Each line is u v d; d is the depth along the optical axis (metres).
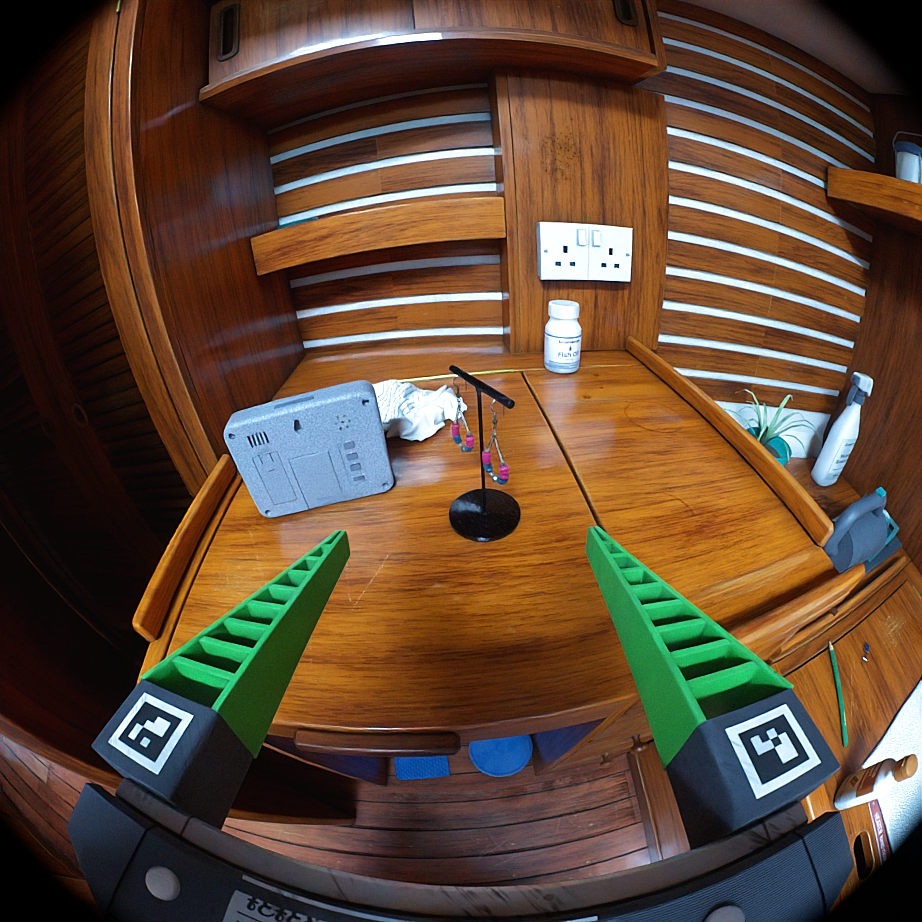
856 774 0.116
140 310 0.257
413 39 0.218
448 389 0.451
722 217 0.422
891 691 0.176
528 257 0.489
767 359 0.549
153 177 0.200
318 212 0.524
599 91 0.322
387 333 0.663
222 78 0.213
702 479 0.307
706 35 0.202
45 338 0.234
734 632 0.159
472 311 0.614
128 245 0.213
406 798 0.596
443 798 0.596
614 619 0.092
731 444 0.346
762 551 0.229
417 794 0.605
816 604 0.156
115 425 0.328
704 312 0.538
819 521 0.213
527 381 0.501
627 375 0.499
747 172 0.355
